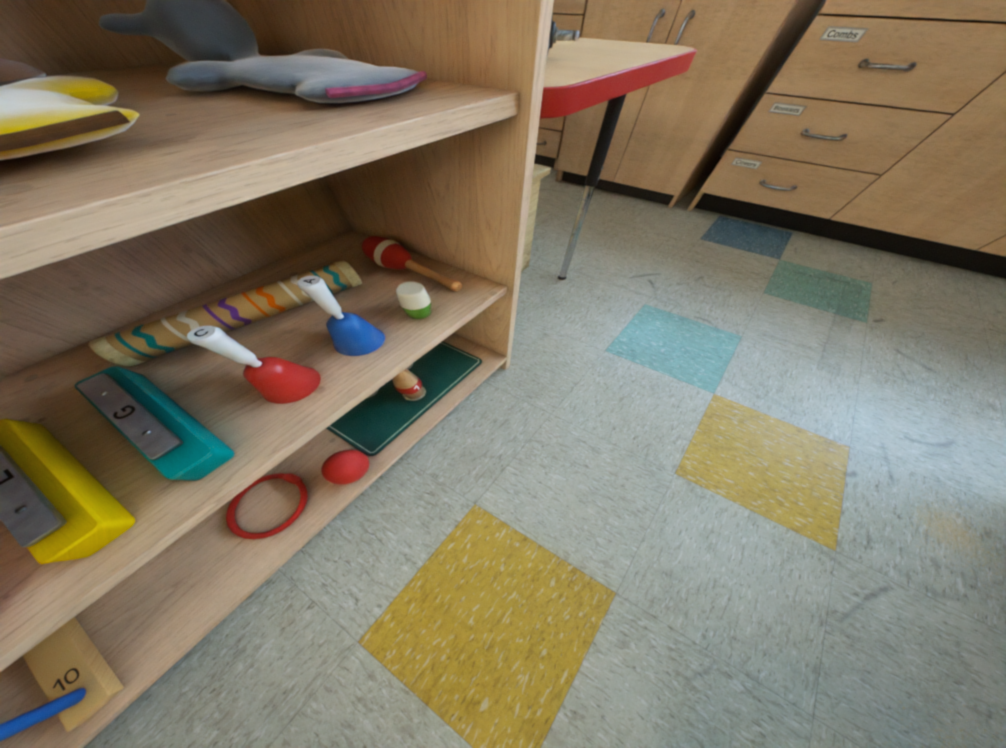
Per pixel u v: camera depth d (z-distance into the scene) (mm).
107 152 158
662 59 437
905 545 561
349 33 289
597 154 667
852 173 1020
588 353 841
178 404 348
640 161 1282
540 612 495
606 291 1011
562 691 440
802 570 535
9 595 240
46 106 139
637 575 527
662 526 575
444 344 741
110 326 415
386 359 393
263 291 406
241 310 397
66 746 352
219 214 429
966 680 452
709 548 554
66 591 242
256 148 164
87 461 306
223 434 326
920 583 525
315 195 509
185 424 304
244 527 493
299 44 325
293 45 329
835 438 692
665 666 457
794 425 711
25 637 225
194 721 418
